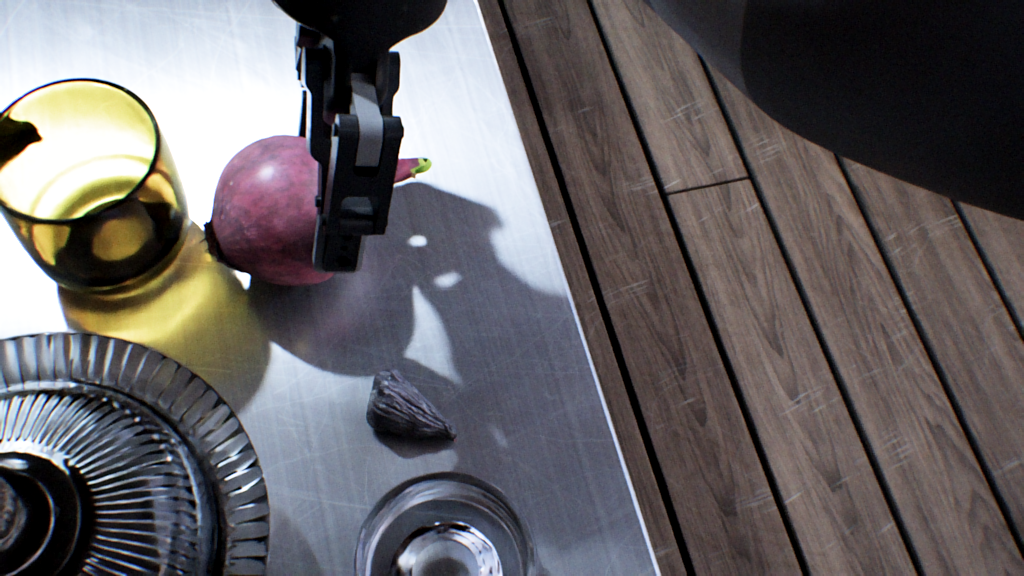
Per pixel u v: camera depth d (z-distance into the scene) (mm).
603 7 1824
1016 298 1605
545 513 502
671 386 1518
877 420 1508
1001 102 191
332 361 532
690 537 1422
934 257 1631
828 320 1575
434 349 537
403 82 610
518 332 543
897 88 198
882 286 1605
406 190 578
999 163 206
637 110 1730
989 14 180
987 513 1454
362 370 530
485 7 1813
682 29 246
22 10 622
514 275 558
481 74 615
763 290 1593
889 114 205
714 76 1768
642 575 491
